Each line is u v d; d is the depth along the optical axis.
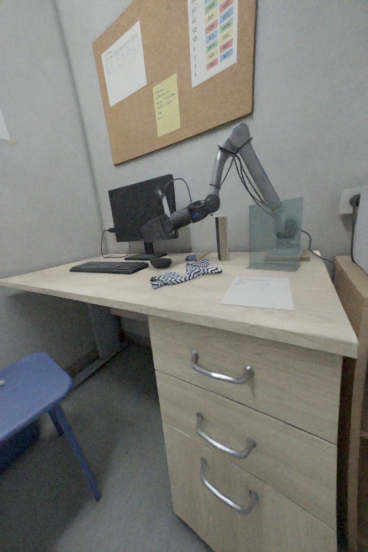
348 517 0.597
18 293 1.100
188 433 0.547
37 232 1.164
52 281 0.842
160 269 0.838
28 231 1.127
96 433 0.990
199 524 0.619
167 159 1.111
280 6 0.751
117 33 1.072
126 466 0.844
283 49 0.767
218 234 0.848
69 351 1.355
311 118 0.766
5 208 1.044
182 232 1.176
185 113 0.983
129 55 1.064
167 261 0.822
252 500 0.462
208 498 0.568
